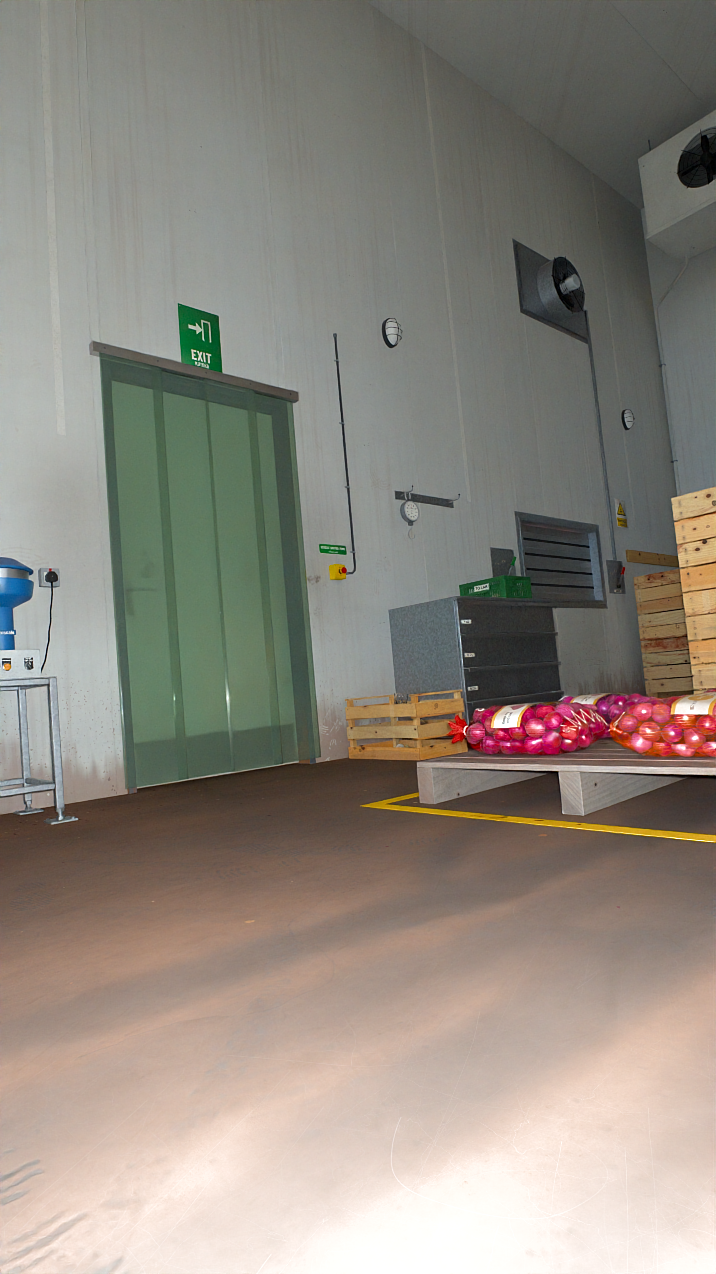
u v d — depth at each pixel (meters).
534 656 4.704
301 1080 0.751
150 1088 0.758
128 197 3.768
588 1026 0.812
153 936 1.269
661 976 0.925
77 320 3.514
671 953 0.996
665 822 1.823
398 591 4.787
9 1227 0.559
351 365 4.723
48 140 3.502
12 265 3.330
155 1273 0.503
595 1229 0.510
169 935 1.267
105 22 3.779
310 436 4.426
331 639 4.366
